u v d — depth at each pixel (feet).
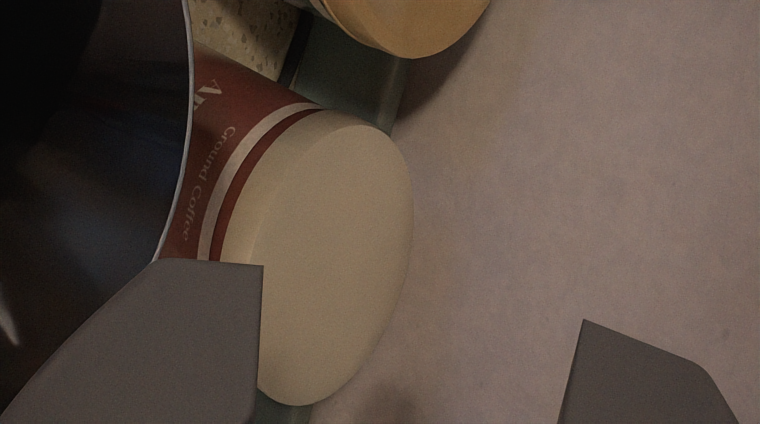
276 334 1.178
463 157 1.497
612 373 0.357
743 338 1.219
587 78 1.387
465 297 1.468
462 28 1.251
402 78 1.544
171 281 0.363
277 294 1.162
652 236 1.305
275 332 1.176
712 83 1.279
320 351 1.246
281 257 1.151
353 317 1.277
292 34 1.611
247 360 0.329
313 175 1.154
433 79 1.546
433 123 1.537
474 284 1.461
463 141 1.500
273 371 1.192
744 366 1.215
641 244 1.313
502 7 1.485
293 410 1.565
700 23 1.297
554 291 1.382
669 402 0.350
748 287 1.222
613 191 1.345
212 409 0.306
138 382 0.312
